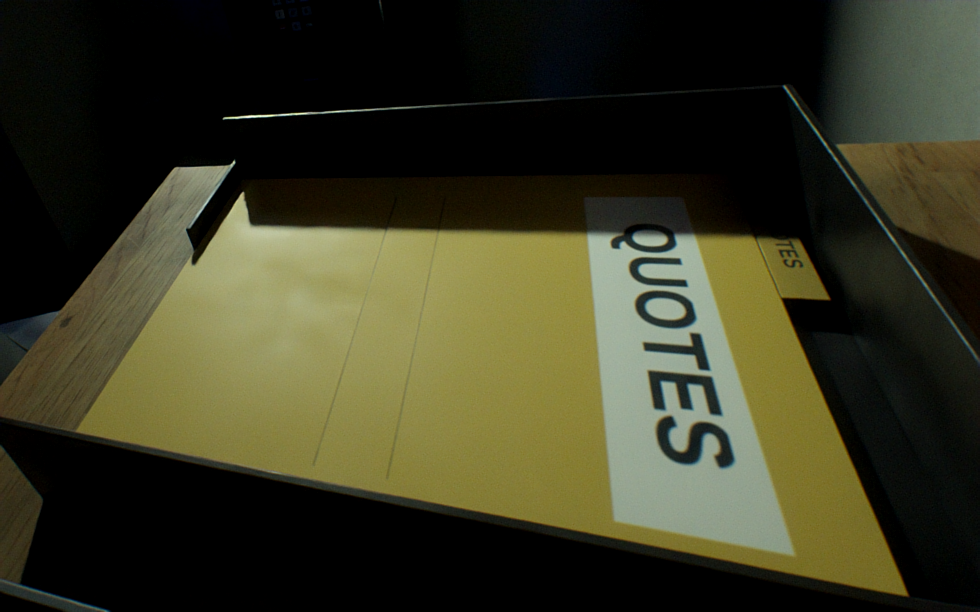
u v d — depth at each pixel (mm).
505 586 186
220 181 440
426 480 234
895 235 219
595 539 161
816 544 187
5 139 1646
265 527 219
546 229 335
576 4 1566
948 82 655
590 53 1623
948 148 330
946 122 661
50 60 1791
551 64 1672
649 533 201
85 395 331
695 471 213
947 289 261
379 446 251
